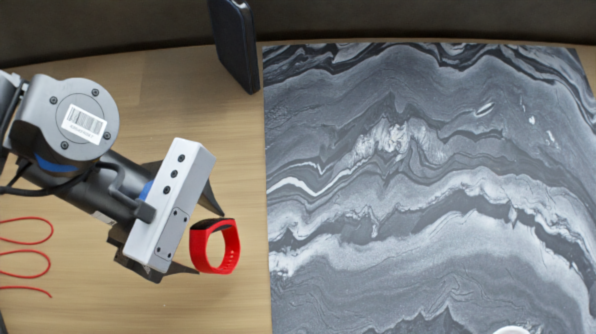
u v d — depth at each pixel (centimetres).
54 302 52.0
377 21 68.3
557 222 56.4
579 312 51.3
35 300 52.0
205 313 52.2
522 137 61.5
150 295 52.9
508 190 58.3
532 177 59.0
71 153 28.9
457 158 60.1
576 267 53.8
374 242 55.5
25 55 67.7
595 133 62.0
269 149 60.4
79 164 30.0
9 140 30.2
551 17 66.8
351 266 54.3
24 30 62.6
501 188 58.4
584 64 67.7
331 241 55.6
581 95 64.8
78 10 60.9
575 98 64.5
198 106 63.3
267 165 59.5
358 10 66.0
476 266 54.2
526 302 52.2
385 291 53.1
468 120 62.5
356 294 53.0
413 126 62.0
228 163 59.9
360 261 54.6
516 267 54.0
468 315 51.8
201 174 34.0
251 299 53.0
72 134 29.2
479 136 61.5
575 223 56.3
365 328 51.4
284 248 55.2
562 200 57.7
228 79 65.1
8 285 52.6
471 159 60.0
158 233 31.4
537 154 60.4
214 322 51.8
